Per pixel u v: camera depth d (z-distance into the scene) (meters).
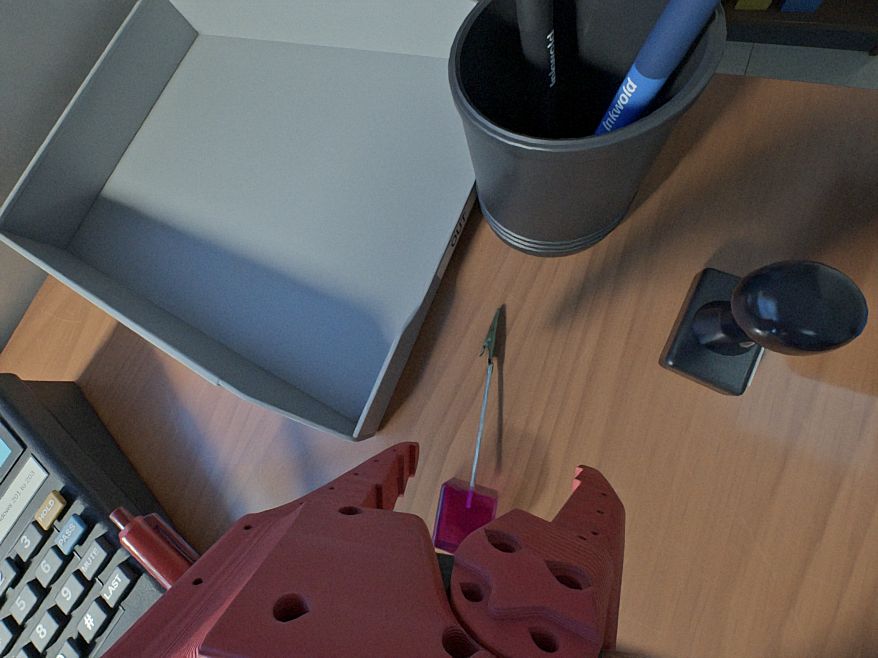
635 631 0.142
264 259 0.243
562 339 0.181
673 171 0.189
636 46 0.138
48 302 0.306
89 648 0.170
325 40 0.283
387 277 0.212
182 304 0.253
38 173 0.279
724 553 0.141
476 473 0.175
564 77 0.168
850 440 0.140
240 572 0.054
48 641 0.170
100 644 0.169
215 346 0.219
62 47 0.290
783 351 0.108
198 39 0.346
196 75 0.329
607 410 0.167
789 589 0.133
